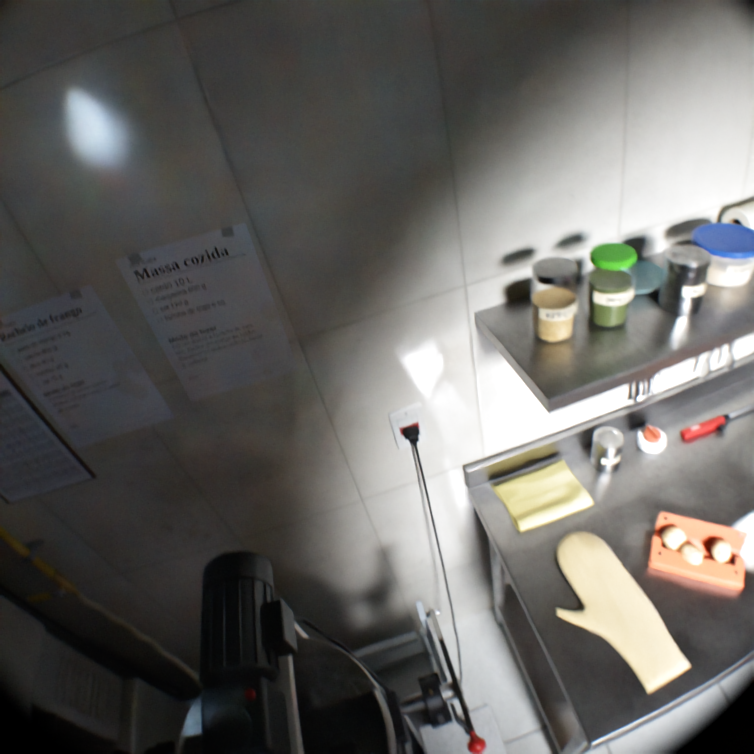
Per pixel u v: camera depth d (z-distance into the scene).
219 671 0.666
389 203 0.714
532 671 1.290
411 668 1.560
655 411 1.151
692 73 0.695
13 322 0.674
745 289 0.736
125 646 1.282
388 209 0.719
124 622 1.120
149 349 0.758
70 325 0.701
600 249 0.704
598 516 1.001
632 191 0.799
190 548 1.071
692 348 0.664
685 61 0.681
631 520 0.972
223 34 0.540
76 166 0.581
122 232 0.645
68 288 0.668
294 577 1.238
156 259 0.678
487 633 1.601
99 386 0.773
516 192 0.751
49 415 0.782
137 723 1.178
